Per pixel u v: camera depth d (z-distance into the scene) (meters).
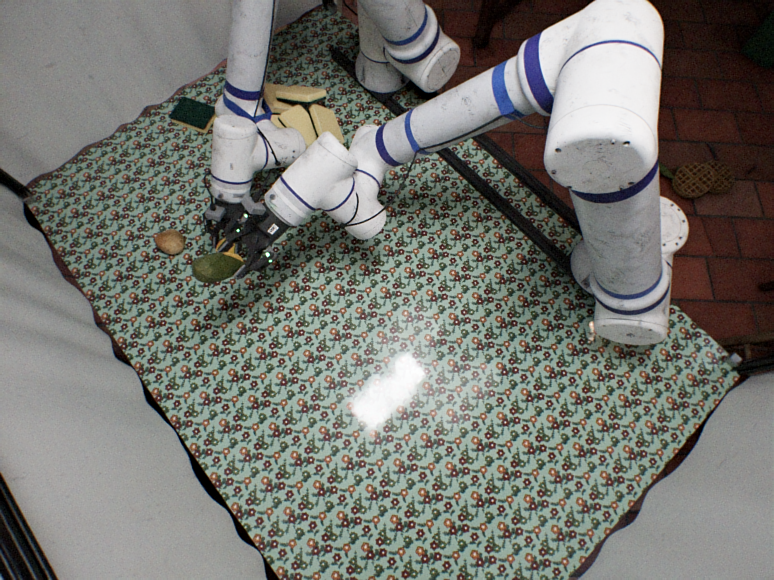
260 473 1.144
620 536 1.061
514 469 1.149
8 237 1.158
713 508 0.884
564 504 1.121
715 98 2.467
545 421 1.190
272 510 1.114
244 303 1.299
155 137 1.498
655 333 0.980
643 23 0.571
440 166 1.461
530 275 1.332
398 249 1.359
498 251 1.358
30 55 1.165
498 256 1.353
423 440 1.173
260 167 1.120
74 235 1.373
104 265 1.339
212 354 1.248
